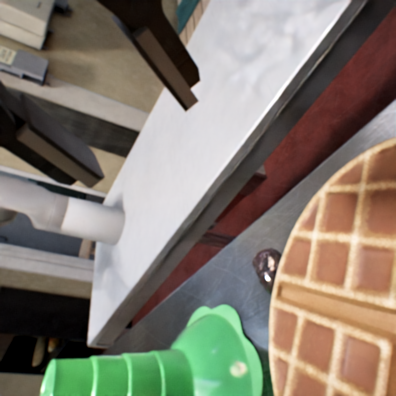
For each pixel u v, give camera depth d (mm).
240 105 570
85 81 1606
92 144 1602
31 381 3369
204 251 2208
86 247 2959
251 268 318
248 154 556
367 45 1487
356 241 182
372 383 157
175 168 741
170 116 858
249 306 307
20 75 1429
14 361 3284
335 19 425
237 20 667
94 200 4270
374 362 159
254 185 1885
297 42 479
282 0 543
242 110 560
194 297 390
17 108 125
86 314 2780
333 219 201
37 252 2553
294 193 295
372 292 168
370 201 182
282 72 491
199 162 647
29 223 3722
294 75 469
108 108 1575
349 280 179
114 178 1806
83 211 911
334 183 204
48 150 129
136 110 1657
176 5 2478
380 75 1388
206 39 784
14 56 1422
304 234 214
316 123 1632
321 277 197
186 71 137
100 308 941
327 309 191
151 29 121
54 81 1508
